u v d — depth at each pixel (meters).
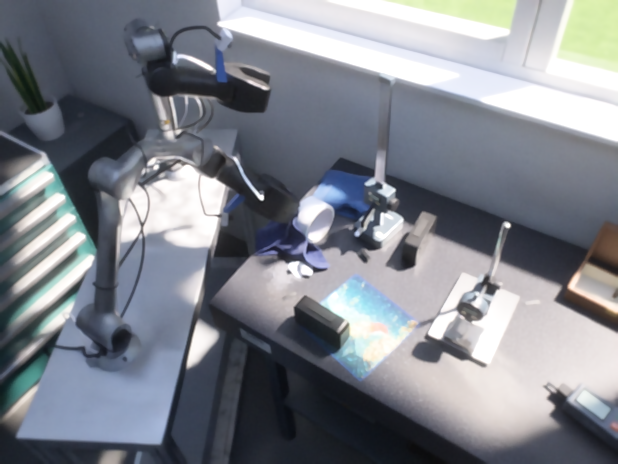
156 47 1.117
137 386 1.194
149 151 1.073
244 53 1.657
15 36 2.125
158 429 1.125
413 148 1.519
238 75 1.192
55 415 1.158
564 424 1.059
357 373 1.155
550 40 1.224
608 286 1.268
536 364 1.149
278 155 1.889
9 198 1.661
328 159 1.753
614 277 1.246
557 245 1.368
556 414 1.074
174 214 1.558
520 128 1.289
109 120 2.242
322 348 1.202
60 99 2.371
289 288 1.320
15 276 1.796
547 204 1.385
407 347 1.193
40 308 1.895
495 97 1.276
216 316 1.325
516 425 1.063
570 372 1.133
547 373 1.134
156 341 1.271
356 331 1.226
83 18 2.023
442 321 1.215
